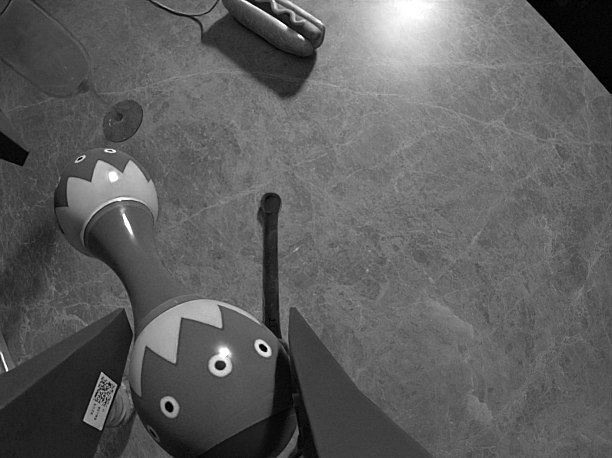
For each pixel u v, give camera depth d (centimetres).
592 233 33.5
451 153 36.3
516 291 33.5
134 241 11.6
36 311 37.2
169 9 42.0
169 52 41.1
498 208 35.0
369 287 34.9
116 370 8.6
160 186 38.2
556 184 34.8
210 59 40.3
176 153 38.7
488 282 33.9
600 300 32.2
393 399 33.0
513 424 31.2
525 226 34.4
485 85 37.3
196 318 8.5
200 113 39.2
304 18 35.7
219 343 8.0
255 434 7.3
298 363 6.7
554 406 31.0
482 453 31.0
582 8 49.5
